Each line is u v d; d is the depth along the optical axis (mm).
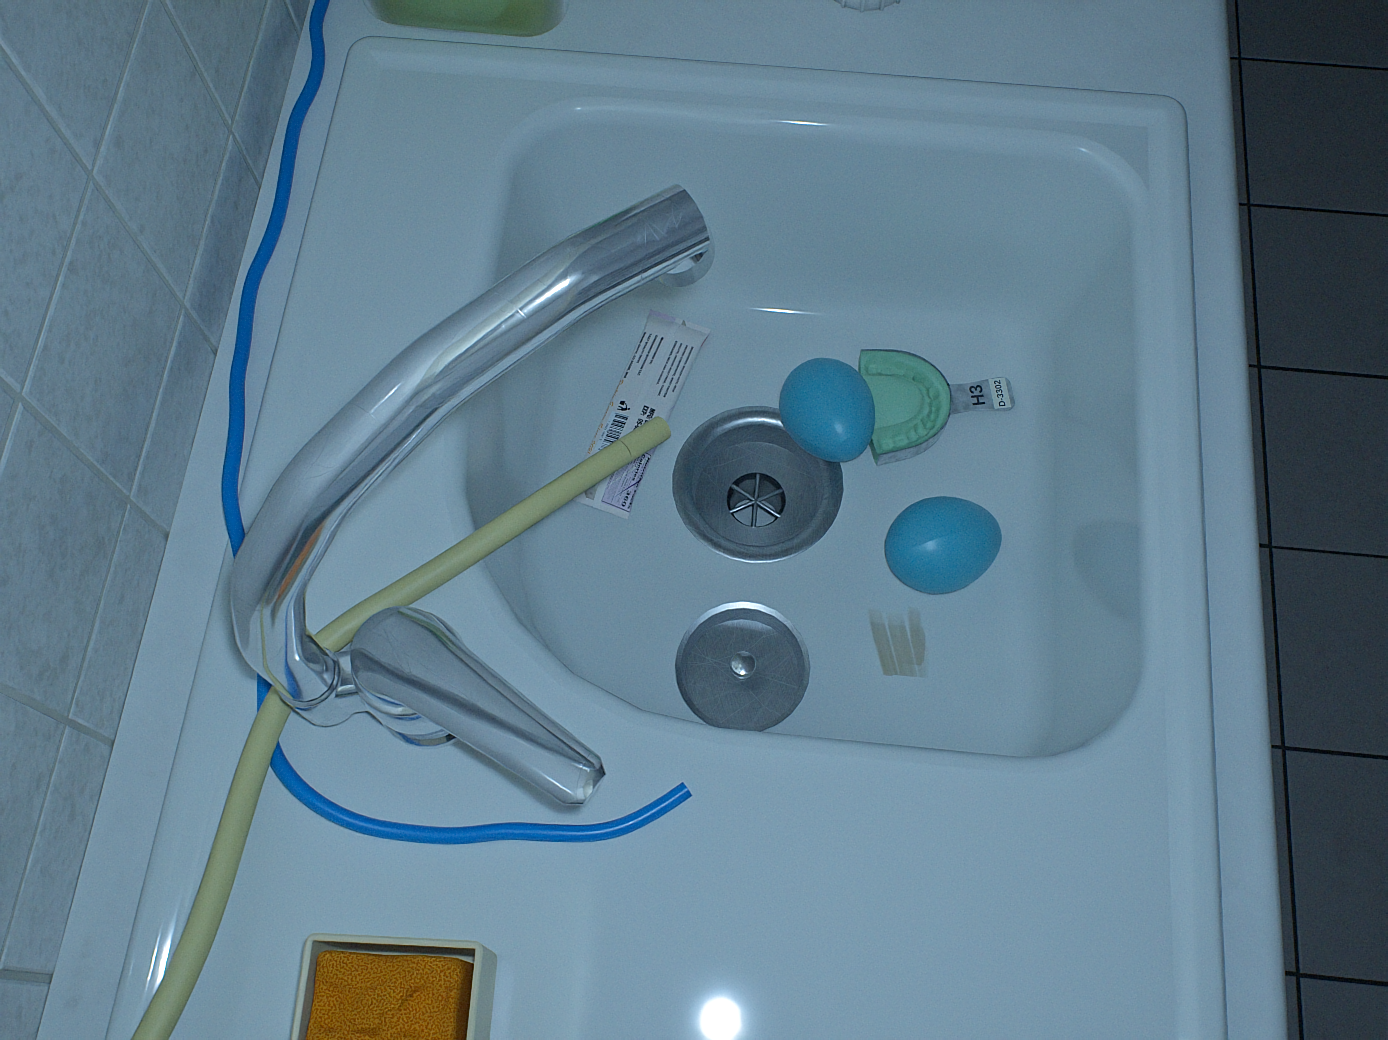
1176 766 620
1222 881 612
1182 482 670
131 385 626
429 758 625
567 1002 585
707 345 896
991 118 758
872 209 815
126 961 590
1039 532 831
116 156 592
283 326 708
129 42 595
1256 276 1733
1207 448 693
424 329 711
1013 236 824
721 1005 584
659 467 865
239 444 677
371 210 739
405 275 723
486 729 517
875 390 859
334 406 694
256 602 474
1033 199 793
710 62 770
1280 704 1524
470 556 650
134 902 613
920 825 612
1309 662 1541
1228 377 708
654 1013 583
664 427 699
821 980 587
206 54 674
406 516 671
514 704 521
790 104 763
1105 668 697
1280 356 1689
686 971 589
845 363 839
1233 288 729
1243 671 649
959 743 794
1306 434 1648
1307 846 1464
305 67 790
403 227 735
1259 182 1787
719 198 820
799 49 791
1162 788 617
